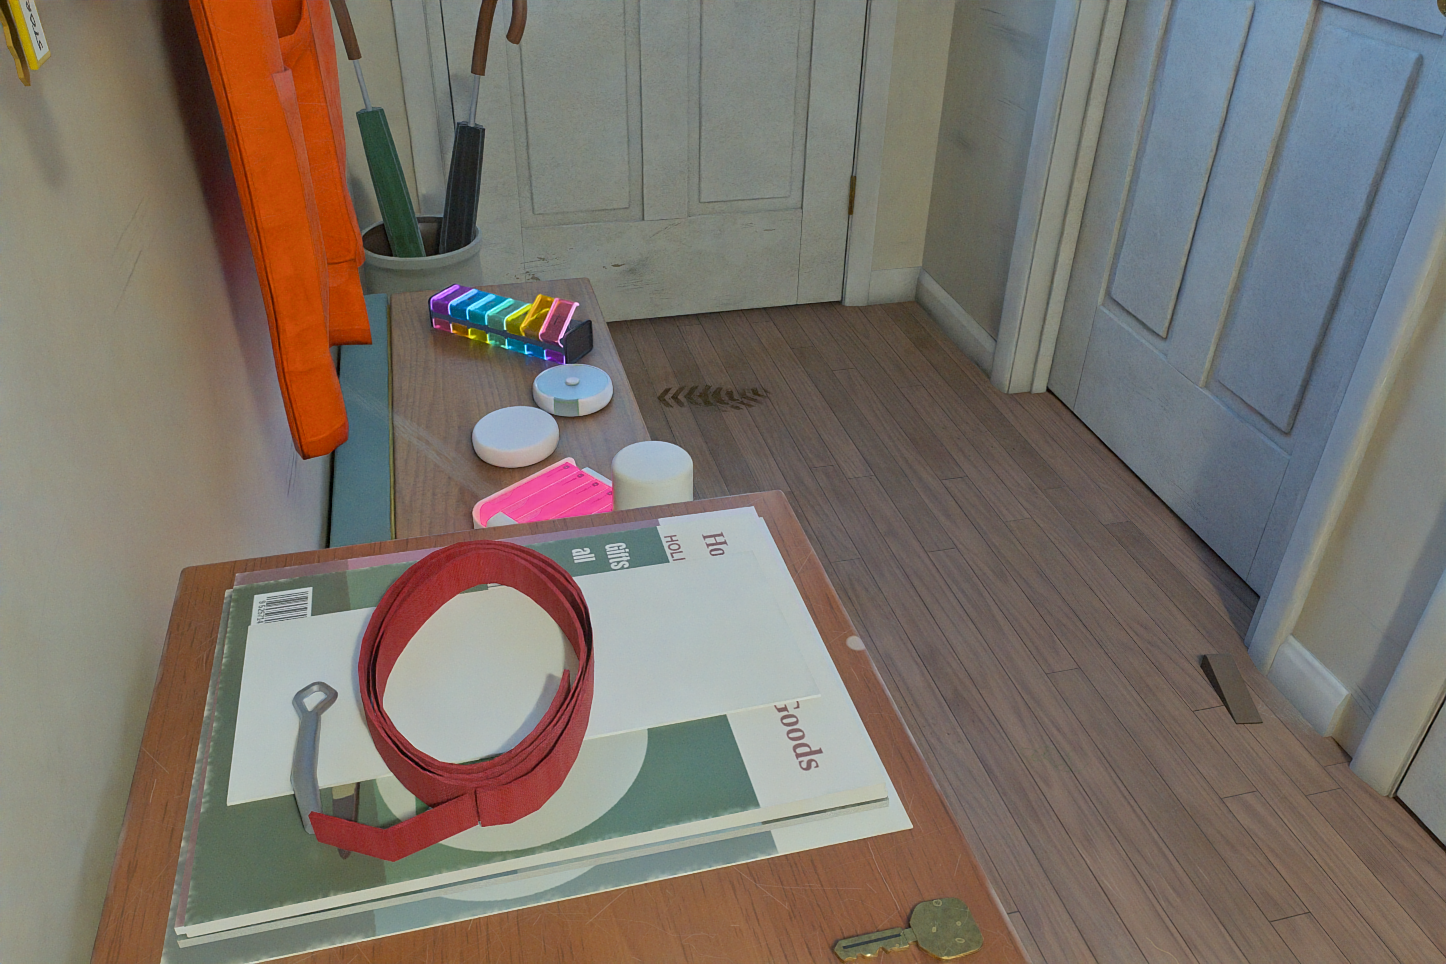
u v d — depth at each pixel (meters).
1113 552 1.923
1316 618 1.576
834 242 2.640
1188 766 1.523
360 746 0.451
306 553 0.583
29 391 0.443
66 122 0.530
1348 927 1.320
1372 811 1.465
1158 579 1.863
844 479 2.095
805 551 0.593
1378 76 1.467
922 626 1.752
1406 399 1.379
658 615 0.522
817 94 2.432
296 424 0.734
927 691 1.632
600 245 2.497
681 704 0.474
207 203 0.831
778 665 0.495
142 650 0.544
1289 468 1.710
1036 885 1.359
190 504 0.670
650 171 2.433
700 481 2.079
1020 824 1.435
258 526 0.869
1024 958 0.397
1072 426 2.275
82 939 0.427
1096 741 1.558
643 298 2.595
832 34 2.369
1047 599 1.814
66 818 0.426
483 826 0.418
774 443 2.196
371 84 2.194
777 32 2.342
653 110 2.362
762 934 0.403
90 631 0.477
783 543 0.598
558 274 2.509
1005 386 2.376
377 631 0.490
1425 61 1.404
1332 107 1.548
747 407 2.311
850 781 0.443
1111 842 1.415
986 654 1.701
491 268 2.462
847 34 2.377
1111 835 1.424
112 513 0.525
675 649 0.503
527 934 0.401
